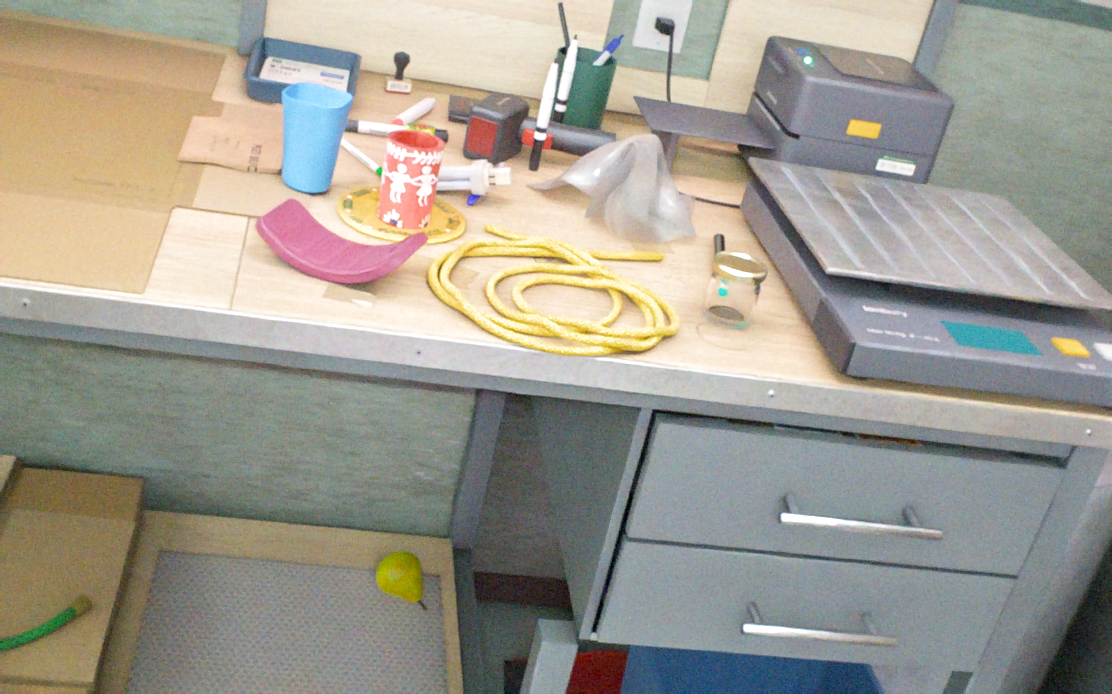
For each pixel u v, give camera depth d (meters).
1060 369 1.251
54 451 2.037
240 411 2.041
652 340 1.212
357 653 1.847
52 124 1.390
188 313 1.115
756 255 1.476
